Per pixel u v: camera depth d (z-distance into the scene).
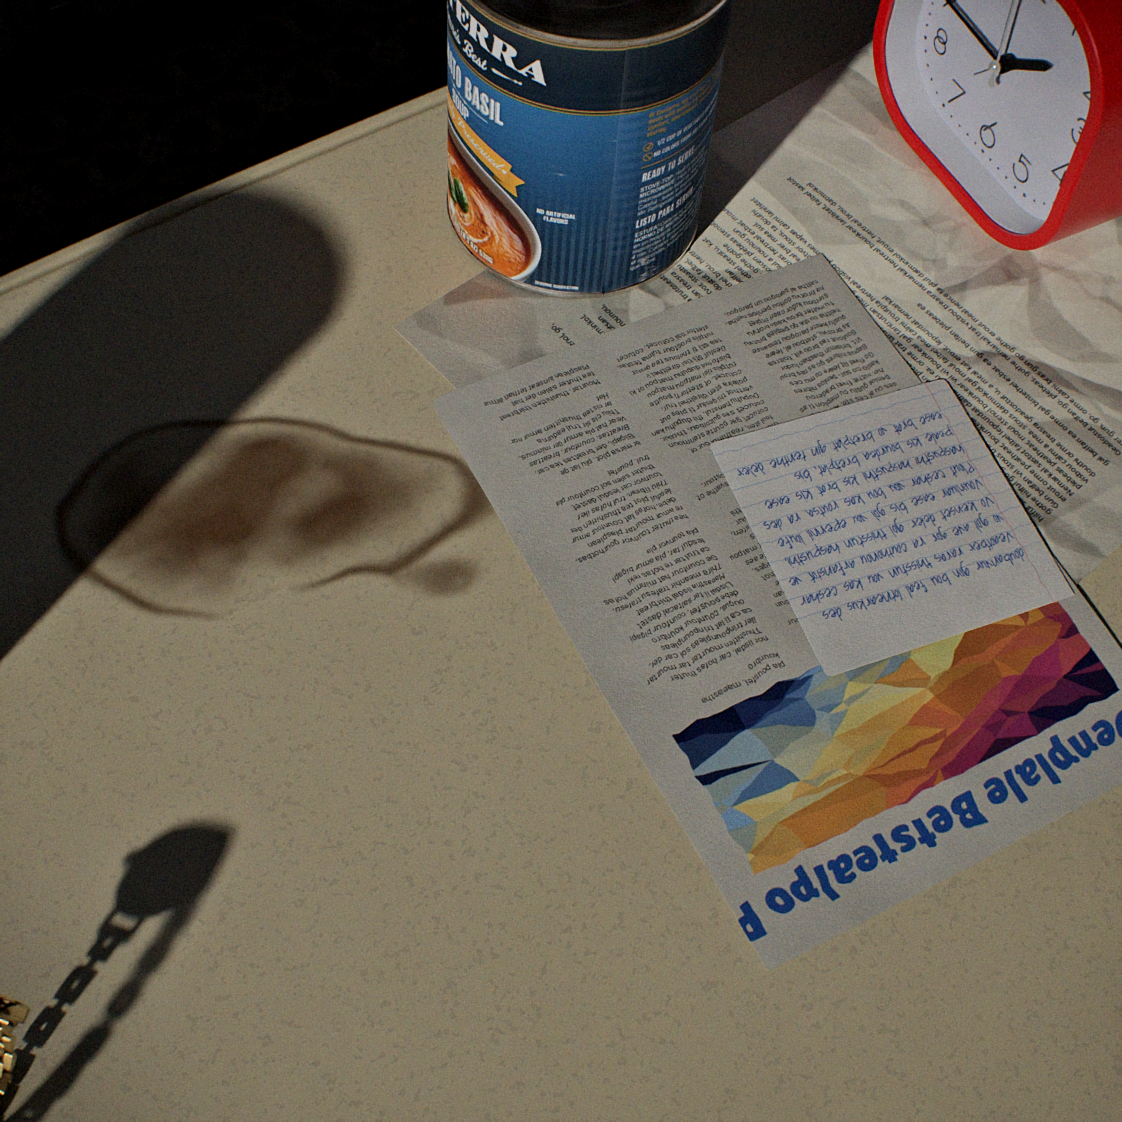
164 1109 0.423
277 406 0.539
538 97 0.492
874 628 0.504
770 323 0.564
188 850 0.460
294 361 0.549
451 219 0.578
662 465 0.532
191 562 0.507
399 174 0.594
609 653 0.497
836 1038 0.441
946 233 0.590
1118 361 0.564
